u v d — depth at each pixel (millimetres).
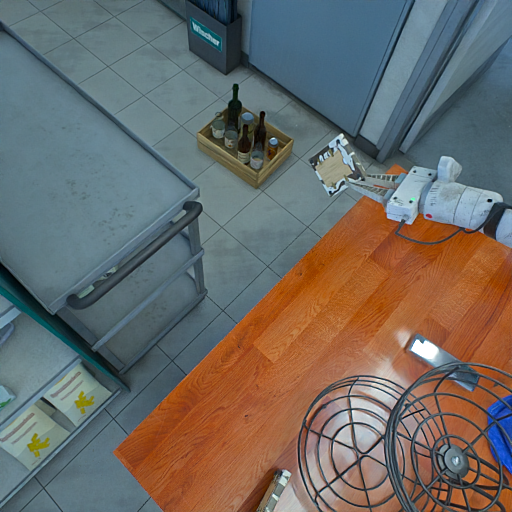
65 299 904
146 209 1032
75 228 994
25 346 1198
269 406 896
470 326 1013
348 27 1878
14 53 1221
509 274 1084
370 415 904
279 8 2071
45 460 1431
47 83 1183
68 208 1016
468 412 924
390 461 511
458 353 981
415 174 810
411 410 916
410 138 2230
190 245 1367
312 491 833
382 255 1080
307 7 1958
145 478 821
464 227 752
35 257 954
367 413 906
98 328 1225
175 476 826
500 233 697
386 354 966
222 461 843
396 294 1034
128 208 1029
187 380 906
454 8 1554
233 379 914
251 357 938
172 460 837
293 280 1029
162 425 864
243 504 814
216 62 2464
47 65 1202
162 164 1095
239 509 810
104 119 1145
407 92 1896
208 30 2327
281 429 878
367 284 1040
